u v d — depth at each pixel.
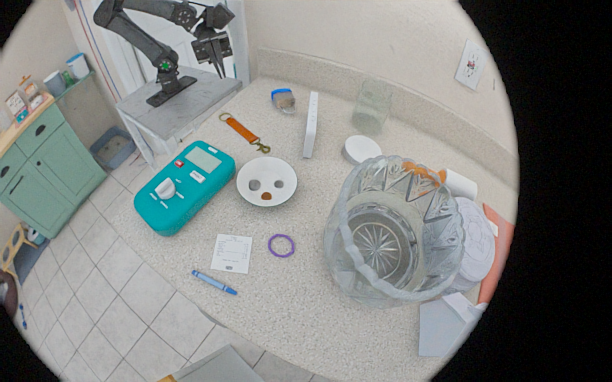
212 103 0.628
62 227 1.395
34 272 1.131
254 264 0.313
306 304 0.267
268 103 0.557
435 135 0.427
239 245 0.333
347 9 0.373
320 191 0.380
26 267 1.147
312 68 0.534
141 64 1.214
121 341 0.897
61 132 1.119
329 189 0.380
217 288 0.294
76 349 0.808
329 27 0.437
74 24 1.037
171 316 1.012
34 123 0.906
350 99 0.534
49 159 1.100
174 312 1.027
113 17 0.429
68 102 1.445
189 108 0.608
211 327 0.971
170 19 0.475
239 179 0.386
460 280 0.190
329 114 0.512
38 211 1.101
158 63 0.569
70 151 1.242
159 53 0.550
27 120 0.857
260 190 0.384
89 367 0.743
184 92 0.673
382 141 0.442
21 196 0.943
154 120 0.593
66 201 1.318
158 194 0.352
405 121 0.467
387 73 0.432
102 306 1.029
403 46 0.355
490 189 0.313
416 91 0.404
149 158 0.935
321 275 0.291
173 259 0.326
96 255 1.253
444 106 0.367
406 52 0.360
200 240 0.344
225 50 0.518
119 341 0.895
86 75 1.335
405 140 0.439
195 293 0.291
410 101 0.421
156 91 0.708
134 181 1.637
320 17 0.428
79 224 1.418
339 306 0.258
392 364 0.181
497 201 0.288
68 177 1.289
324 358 0.214
